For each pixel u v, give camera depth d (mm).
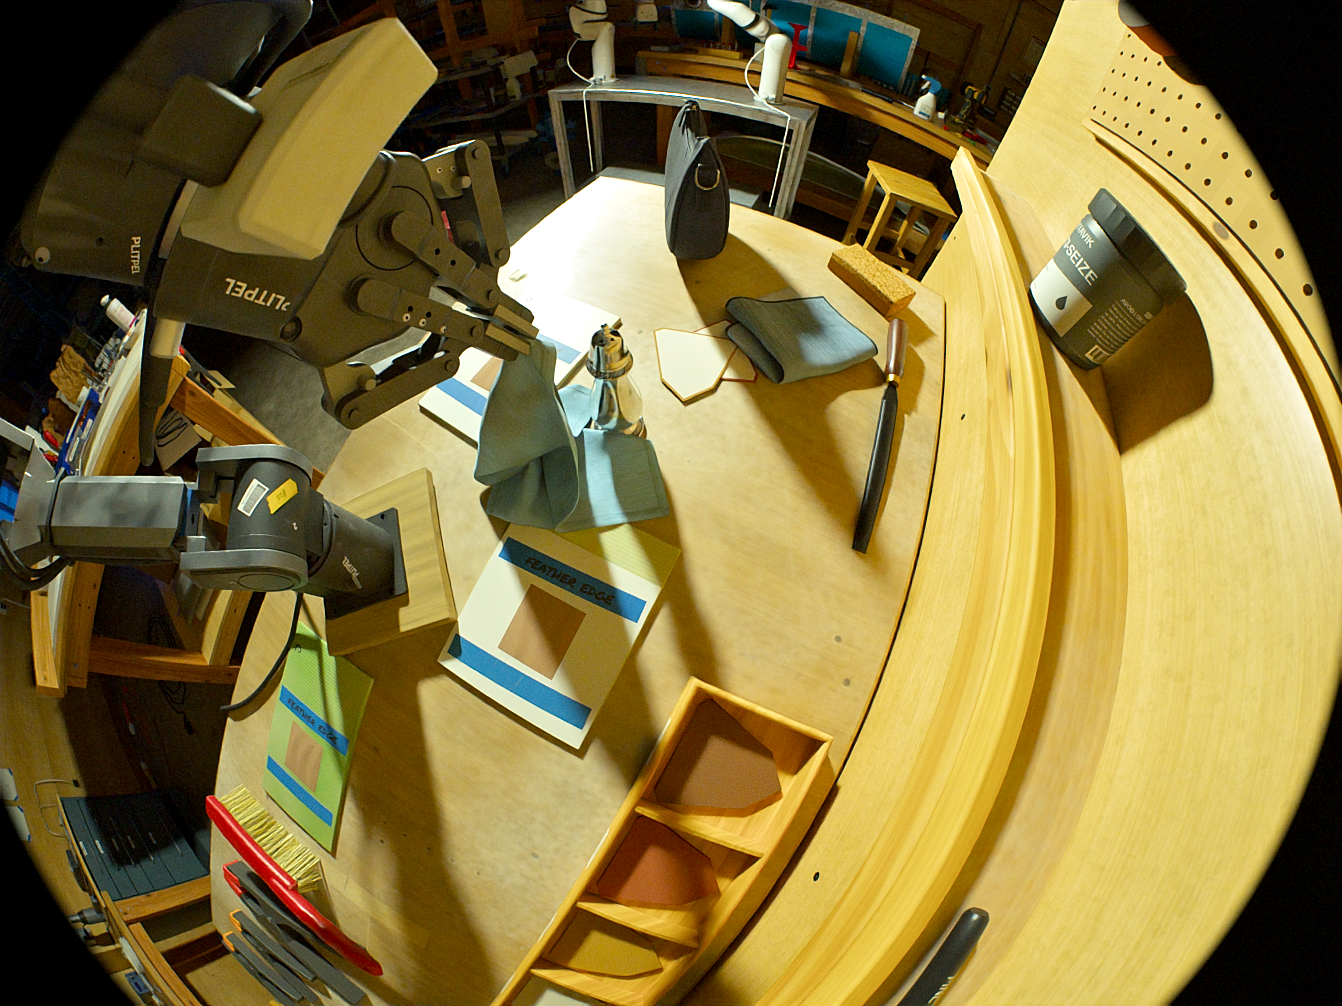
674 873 238
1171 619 62
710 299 411
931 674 232
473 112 1521
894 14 898
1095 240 76
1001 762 68
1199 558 53
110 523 83
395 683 291
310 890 198
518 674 292
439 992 182
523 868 245
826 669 296
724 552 326
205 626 869
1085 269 90
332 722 272
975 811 65
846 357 368
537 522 321
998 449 121
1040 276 125
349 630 284
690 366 377
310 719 270
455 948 208
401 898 223
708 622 309
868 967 52
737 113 939
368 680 286
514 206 1784
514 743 280
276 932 151
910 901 60
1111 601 92
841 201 1487
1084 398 122
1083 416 118
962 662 101
